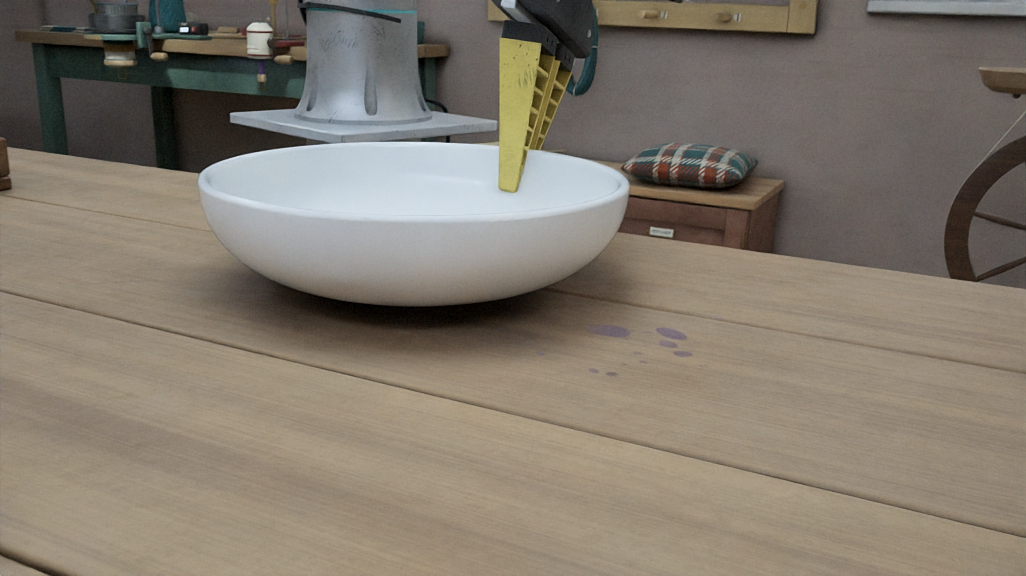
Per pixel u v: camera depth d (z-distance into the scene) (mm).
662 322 513
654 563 289
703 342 484
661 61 2726
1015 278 2443
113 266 585
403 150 665
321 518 308
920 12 2366
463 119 1097
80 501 313
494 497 324
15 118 3795
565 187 627
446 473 340
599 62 2811
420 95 1076
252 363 437
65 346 450
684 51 2688
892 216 2543
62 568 278
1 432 361
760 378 438
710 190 2431
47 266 581
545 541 299
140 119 3734
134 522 302
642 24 2682
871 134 2516
